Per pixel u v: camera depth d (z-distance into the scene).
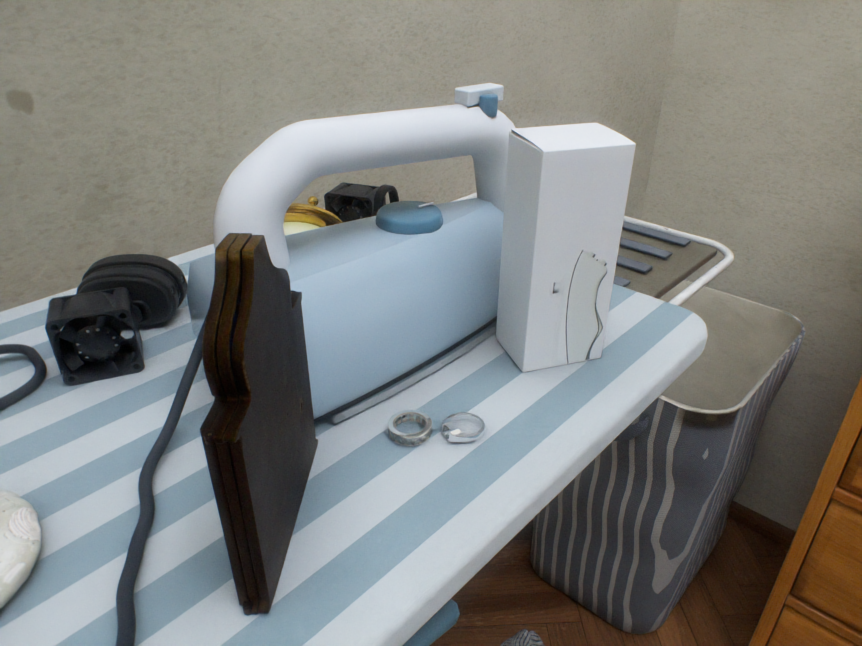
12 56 0.452
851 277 1.140
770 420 1.341
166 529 0.288
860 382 0.752
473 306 0.412
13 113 0.464
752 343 1.222
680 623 1.243
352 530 0.289
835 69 1.043
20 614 0.251
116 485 0.311
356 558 0.276
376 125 0.348
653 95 1.208
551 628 1.229
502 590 1.299
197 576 0.267
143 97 0.527
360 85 0.688
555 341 0.393
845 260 1.137
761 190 1.186
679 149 1.258
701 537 1.111
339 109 0.678
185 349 0.415
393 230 0.386
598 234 0.365
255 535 0.235
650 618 1.190
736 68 1.138
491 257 0.421
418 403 0.370
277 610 0.254
